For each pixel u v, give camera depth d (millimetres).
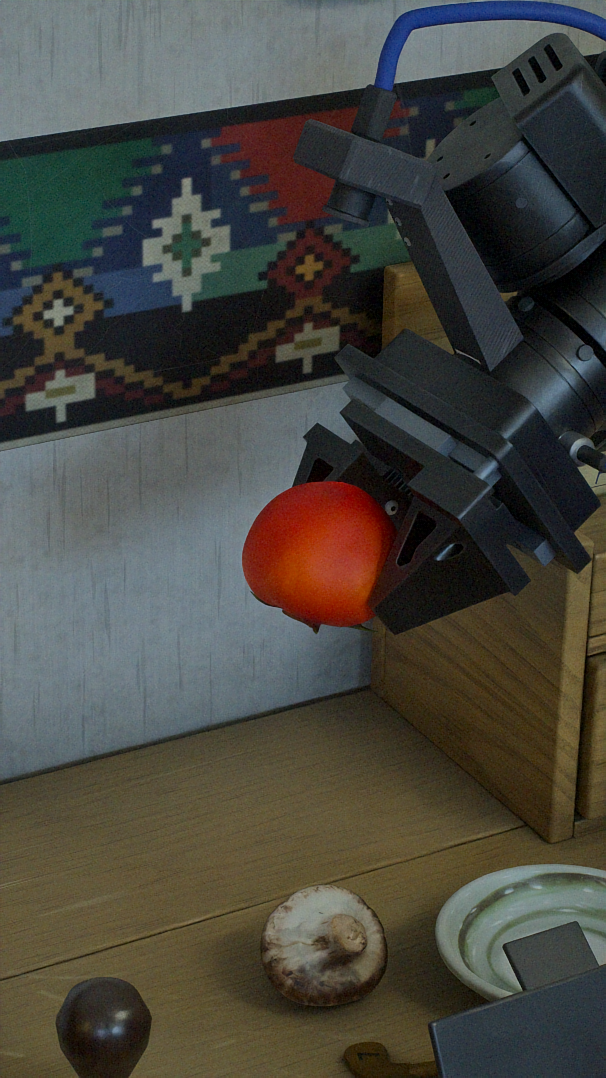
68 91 1047
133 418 1122
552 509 950
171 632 1176
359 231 1140
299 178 1115
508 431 941
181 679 1189
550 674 1088
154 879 1089
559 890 1058
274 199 1113
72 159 1060
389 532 961
